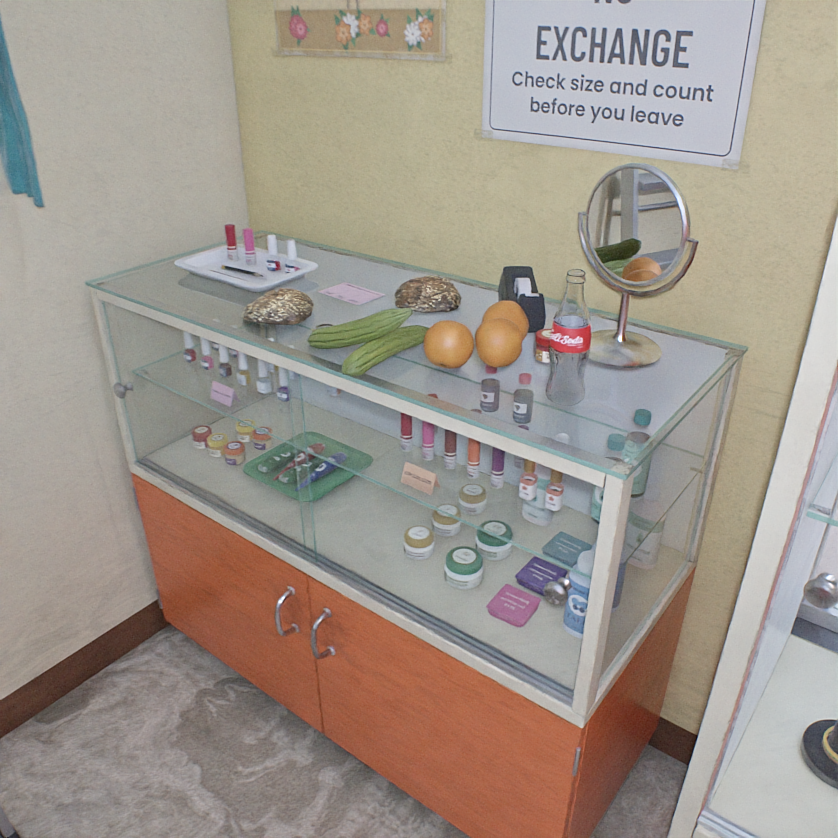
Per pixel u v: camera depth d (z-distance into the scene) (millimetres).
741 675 842
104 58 1366
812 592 727
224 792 1519
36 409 1473
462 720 1226
